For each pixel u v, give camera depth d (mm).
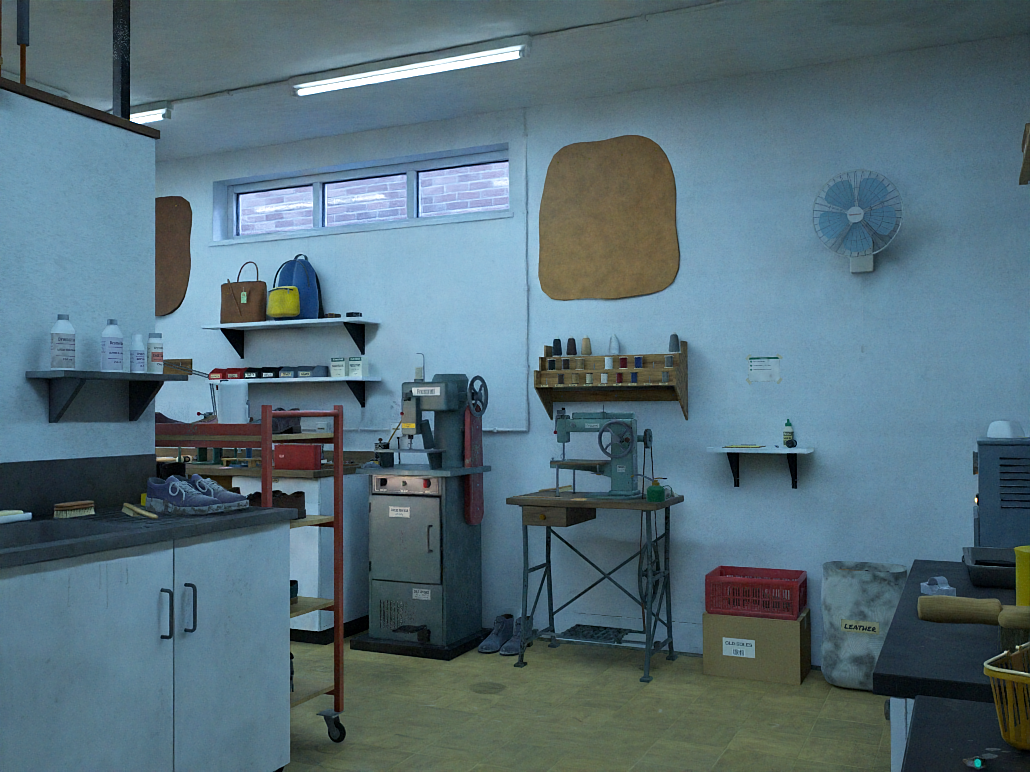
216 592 2708
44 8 3803
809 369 4464
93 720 2325
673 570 4719
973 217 4186
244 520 2786
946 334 4224
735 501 4598
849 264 4397
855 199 4390
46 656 2209
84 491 2988
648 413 4784
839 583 4097
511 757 3316
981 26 4038
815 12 3884
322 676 4333
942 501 4221
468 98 4939
